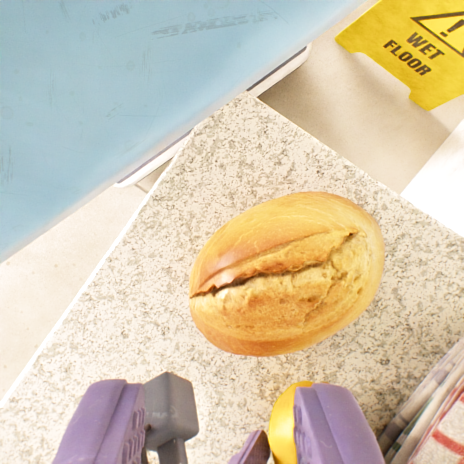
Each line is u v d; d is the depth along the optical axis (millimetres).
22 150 116
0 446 406
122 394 93
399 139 1211
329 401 91
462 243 359
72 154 115
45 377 398
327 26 130
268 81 1008
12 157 117
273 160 365
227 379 385
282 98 1226
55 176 117
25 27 113
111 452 78
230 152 368
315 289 291
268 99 1229
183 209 375
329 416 86
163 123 115
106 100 113
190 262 379
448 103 1194
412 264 364
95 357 393
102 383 96
